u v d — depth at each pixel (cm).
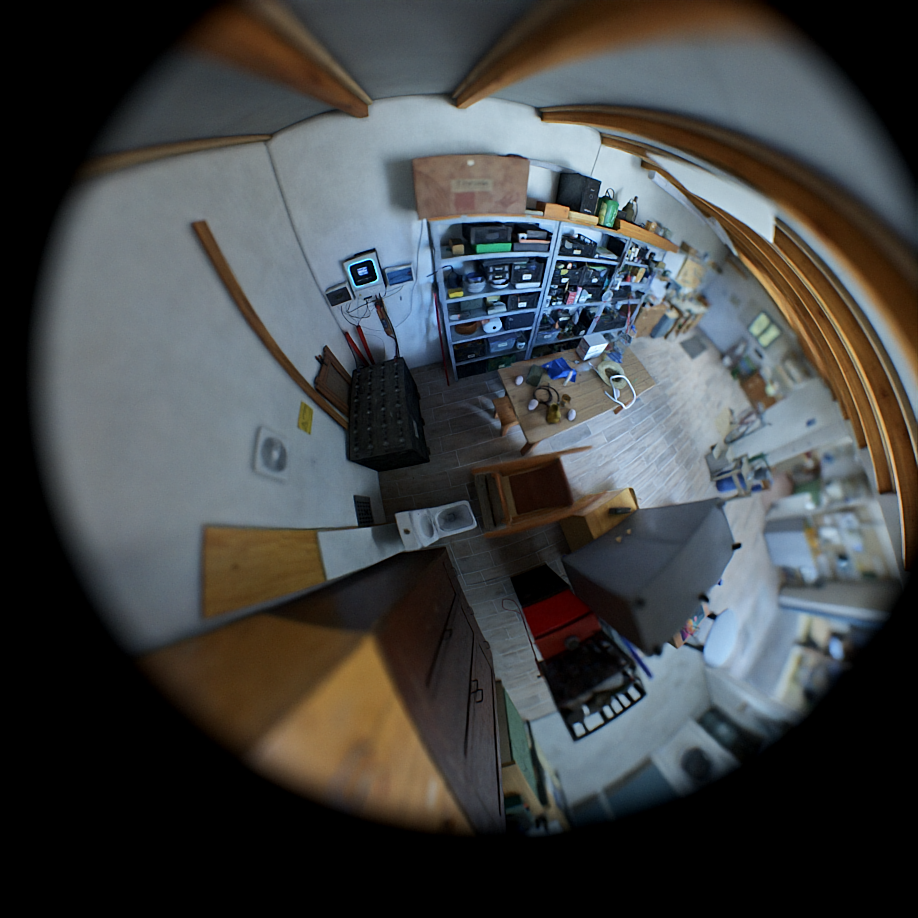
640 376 184.8
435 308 196.3
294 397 88.2
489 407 242.3
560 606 60.8
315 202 72.8
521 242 137.1
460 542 148.5
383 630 21.7
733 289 268.0
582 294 205.0
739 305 263.6
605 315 274.1
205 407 22.5
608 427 228.7
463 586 117.6
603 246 188.9
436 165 71.4
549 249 161.0
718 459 159.5
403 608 38.0
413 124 56.6
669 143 23.2
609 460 202.2
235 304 39.8
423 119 55.3
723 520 36.2
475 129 71.3
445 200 93.2
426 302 196.8
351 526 96.7
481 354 244.0
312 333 120.2
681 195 99.4
